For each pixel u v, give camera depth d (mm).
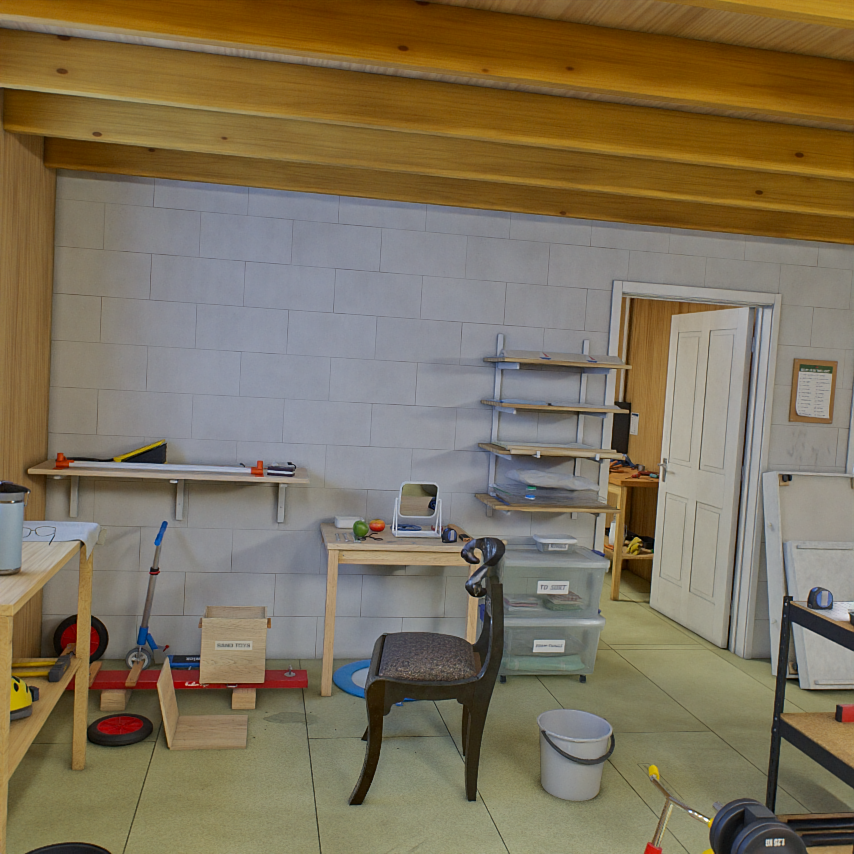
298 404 4341
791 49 2473
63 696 3770
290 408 4335
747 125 3127
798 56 2501
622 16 2319
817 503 4728
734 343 5044
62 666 2898
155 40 2697
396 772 3240
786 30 2346
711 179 3755
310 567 4410
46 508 4161
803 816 2826
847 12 1872
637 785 3251
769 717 4015
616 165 3673
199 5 2199
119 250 4137
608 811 3040
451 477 4509
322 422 4368
